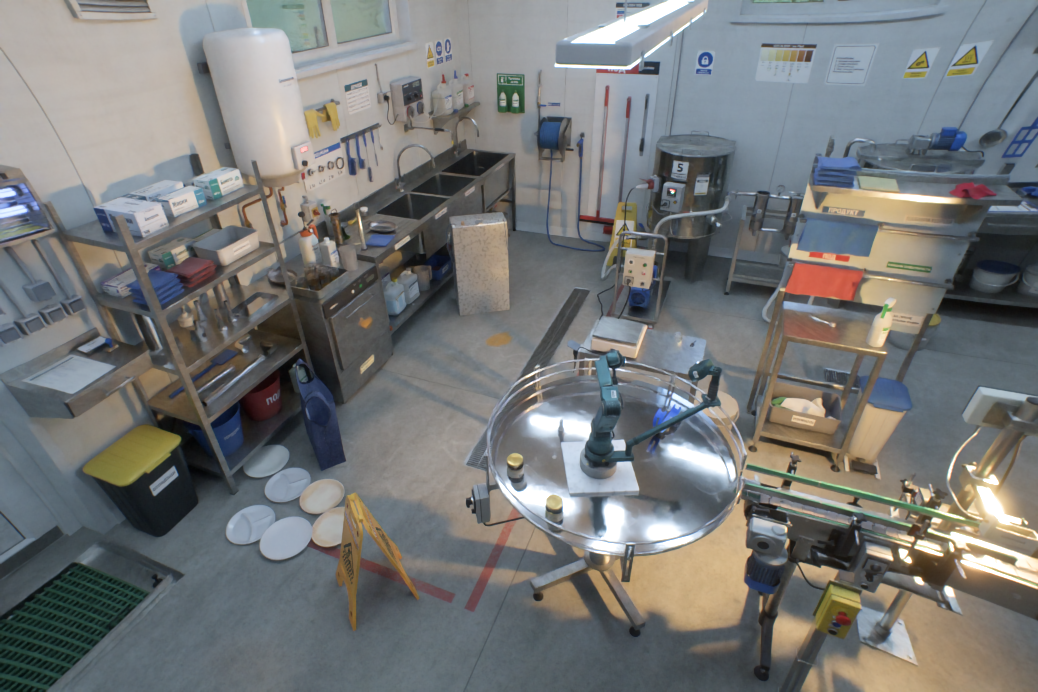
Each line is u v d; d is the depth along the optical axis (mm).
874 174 2777
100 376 2537
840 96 4634
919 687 2370
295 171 3275
